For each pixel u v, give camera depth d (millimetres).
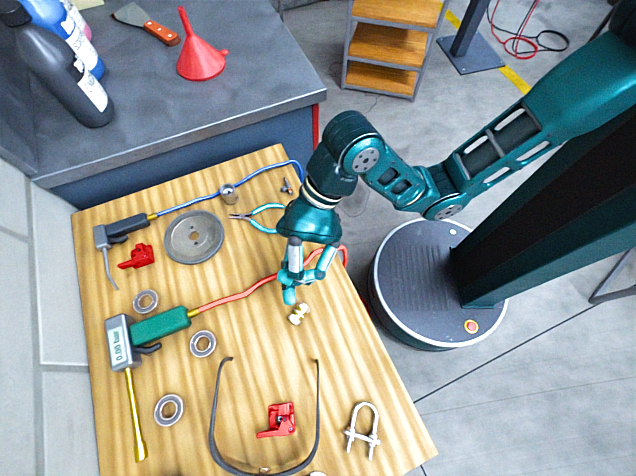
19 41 511
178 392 527
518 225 830
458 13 2340
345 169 382
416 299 1155
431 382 1261
